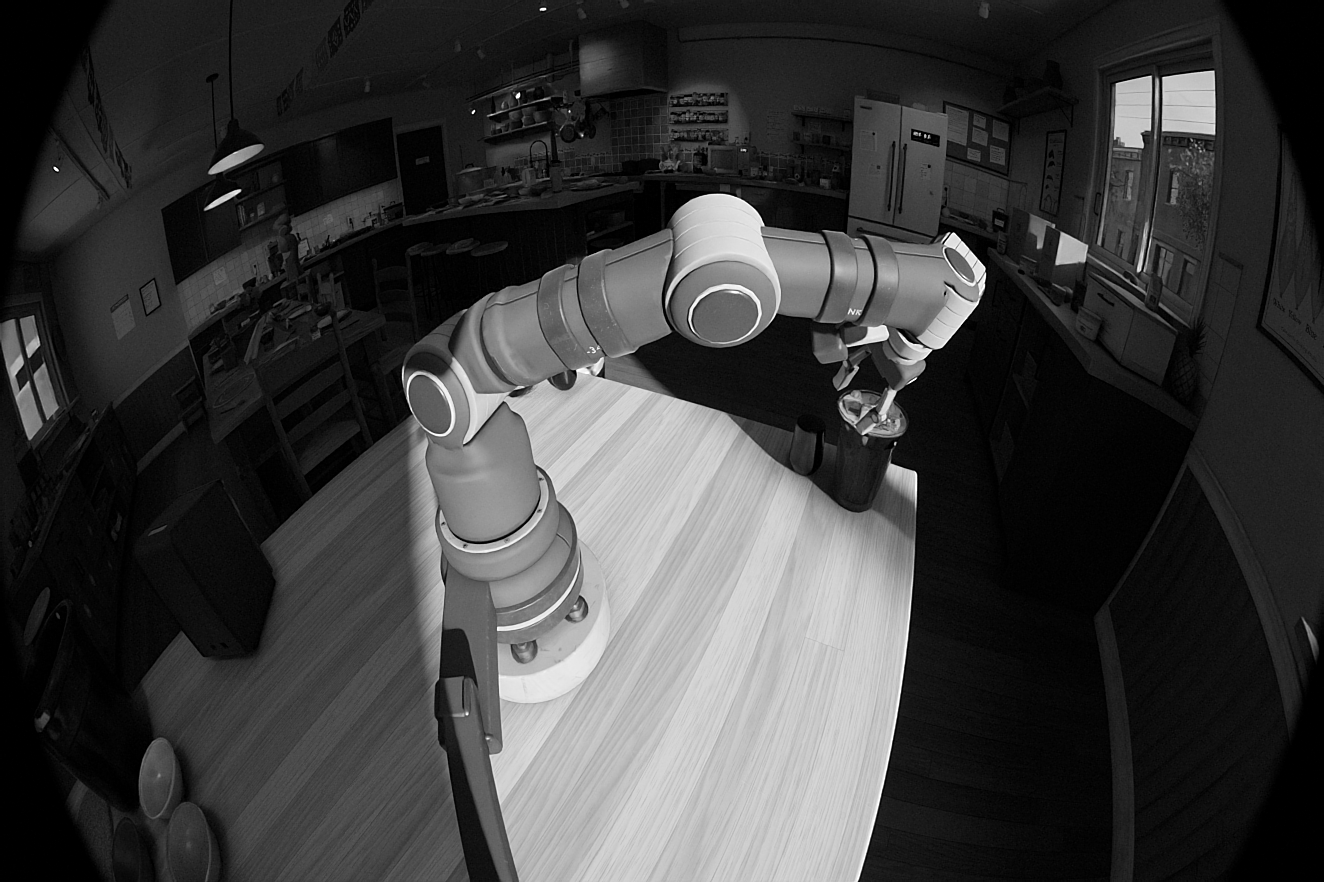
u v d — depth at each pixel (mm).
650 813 280
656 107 4515
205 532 276
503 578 306
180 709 223
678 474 601
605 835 264
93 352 1181
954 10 1835
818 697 350
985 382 2099
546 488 346
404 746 301
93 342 1160
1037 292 1356
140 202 1372
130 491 1575
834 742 314
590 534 520
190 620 255
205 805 159
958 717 1003
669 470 608
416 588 447
